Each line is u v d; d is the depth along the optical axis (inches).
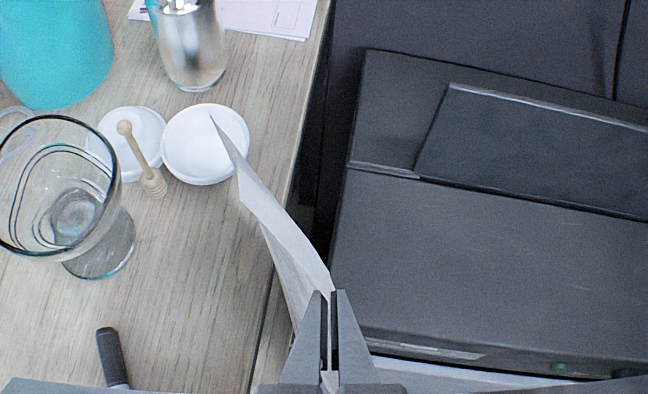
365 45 30.83
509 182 23.82
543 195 24.30
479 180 24.16
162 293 16.91
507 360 23.72
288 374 4.74
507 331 21.62
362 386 4.40
